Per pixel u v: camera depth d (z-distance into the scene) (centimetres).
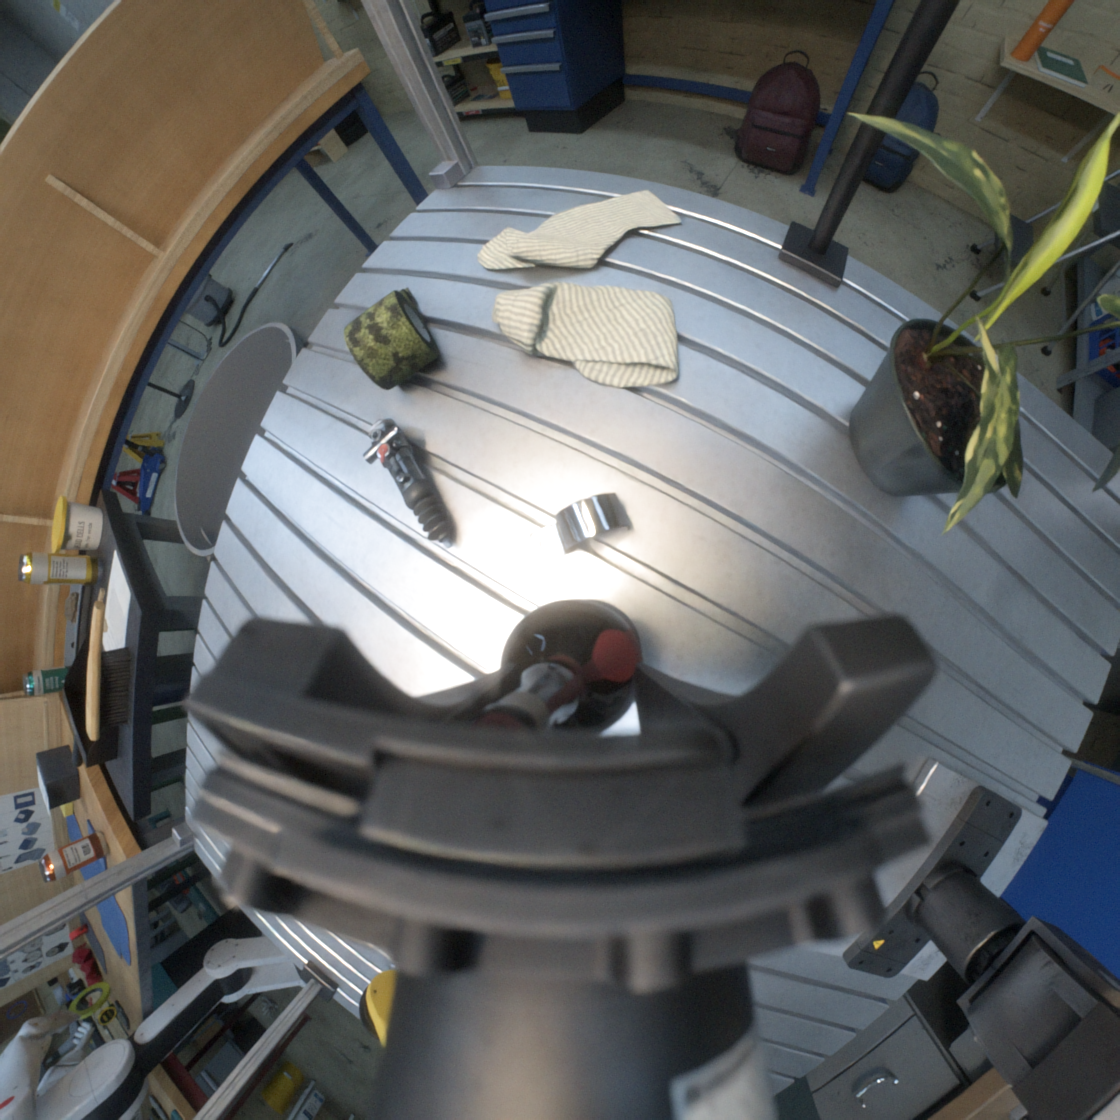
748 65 82.3
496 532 25.0
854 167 12.1
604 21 76.4
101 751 35.5
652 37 85.6
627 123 123.8
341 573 27.6
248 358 65.5
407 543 26.2
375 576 26.6
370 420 27.9
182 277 45.7
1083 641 14.2
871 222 95.6
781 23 60.7
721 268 23.5
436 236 29.3
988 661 17.0
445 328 28.7
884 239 94.2
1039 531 16.5
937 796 15.9
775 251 22.7
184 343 189.9
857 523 20.7
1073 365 70.3
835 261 20.4
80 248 28.4
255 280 170.4
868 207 95.9
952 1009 29.3
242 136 41.3
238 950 66.0
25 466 35.9
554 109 112.4
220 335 166.3
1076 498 15.2
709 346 23.5
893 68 6.6
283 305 154.5
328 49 115.2
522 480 25.0
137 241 34.7
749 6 59.6
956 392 12.5
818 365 21.7
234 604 30.2
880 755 18.7
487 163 136.8
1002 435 8.3
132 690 36.7
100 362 43.1
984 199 5.0
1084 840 21.4
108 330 42.8
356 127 165.0
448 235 28.8
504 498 26.4
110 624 40.2
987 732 16.3
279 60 33.9
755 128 85.3
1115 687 38.6
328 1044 116.8
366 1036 111.4
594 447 25.2
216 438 72.1
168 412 180.6
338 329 30.2
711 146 113.2
